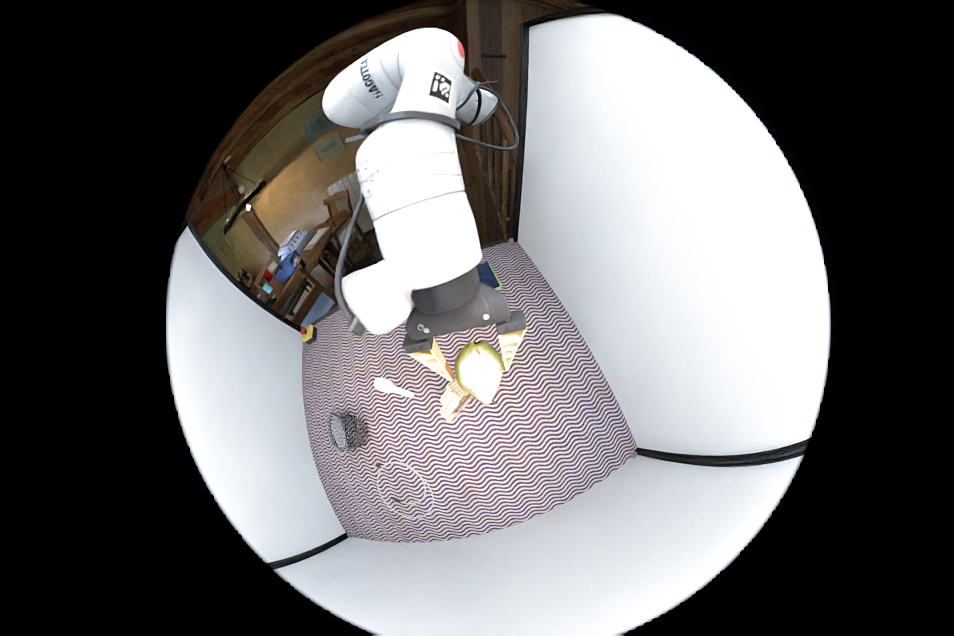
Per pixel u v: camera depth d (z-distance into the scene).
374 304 0.071
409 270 0.103
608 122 0.167
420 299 0.129
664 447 0.314
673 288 0.240
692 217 0.148
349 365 0.578
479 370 0.225
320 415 0.479
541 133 0.331
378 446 0.459
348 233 0.103
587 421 0.497
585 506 0.320
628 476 0.343
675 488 0.172
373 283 0.082
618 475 0.379
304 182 0.962
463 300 0.137
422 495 0.396
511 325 0.183
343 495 0.344
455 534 0.333
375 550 0.202
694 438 0.214
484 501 0.397
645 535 0.110
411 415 0.512
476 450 0.471
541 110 0.267
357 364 0.581
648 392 0.369
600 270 0.420
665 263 0.238
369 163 0.060
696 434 0.210
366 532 0.278
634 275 0.323
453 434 0.491
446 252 0.104
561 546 0.200
